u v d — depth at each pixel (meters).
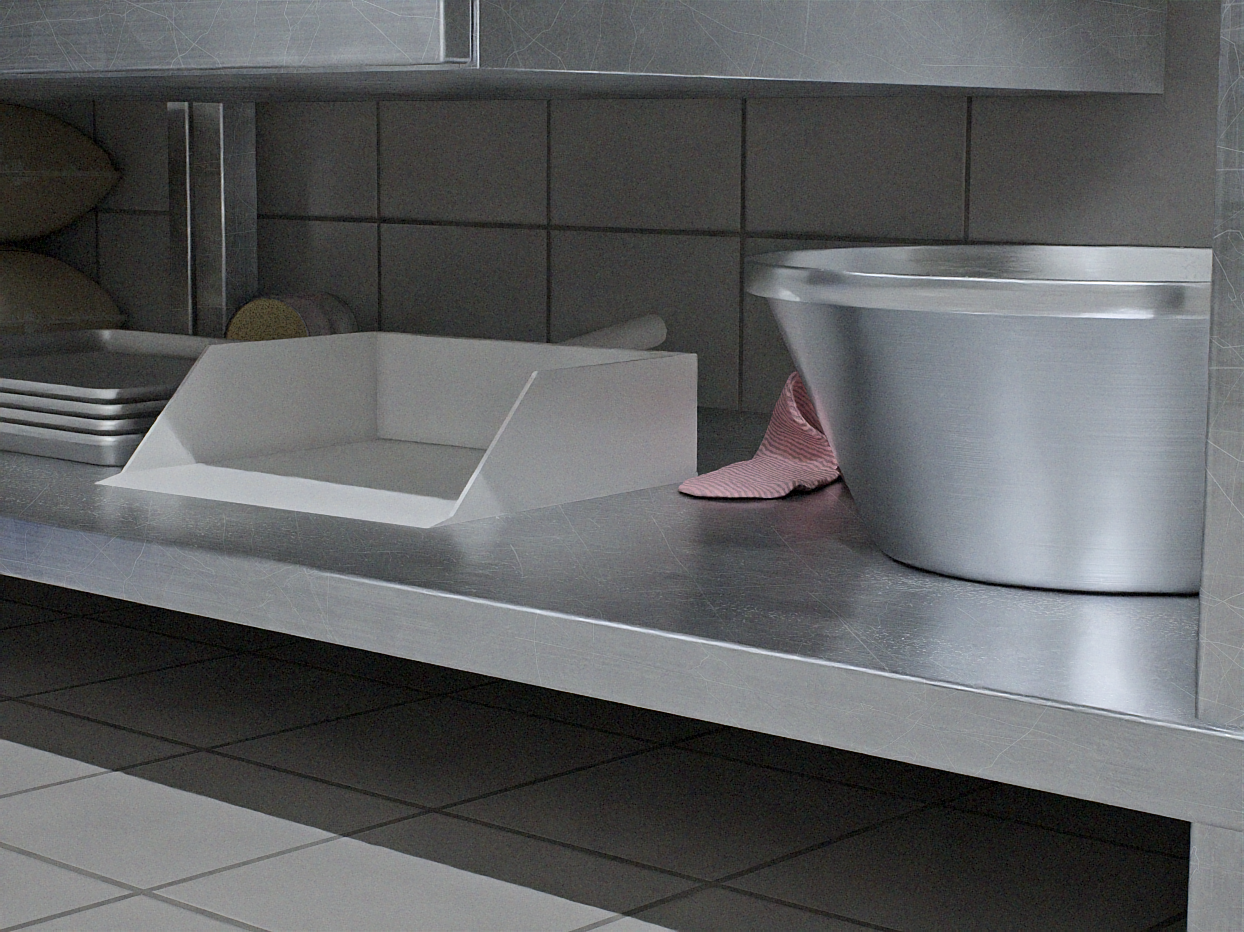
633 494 1.380
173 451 1.454
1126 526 1.055
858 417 1.108
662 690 1.000
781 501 1.356
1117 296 0.993
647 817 1.335
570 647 1.032
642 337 1.588
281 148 2.162
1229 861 0.846
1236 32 0.814
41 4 1.217
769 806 1.359
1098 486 1.047
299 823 1.320
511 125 1.973
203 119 2.122
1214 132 1.563
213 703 1.599
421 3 1.039
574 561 1.159
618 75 1.139
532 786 1.398
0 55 1.244
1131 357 1.011
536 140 1.956
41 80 1.307
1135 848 1.282
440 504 1.311
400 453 1.523
